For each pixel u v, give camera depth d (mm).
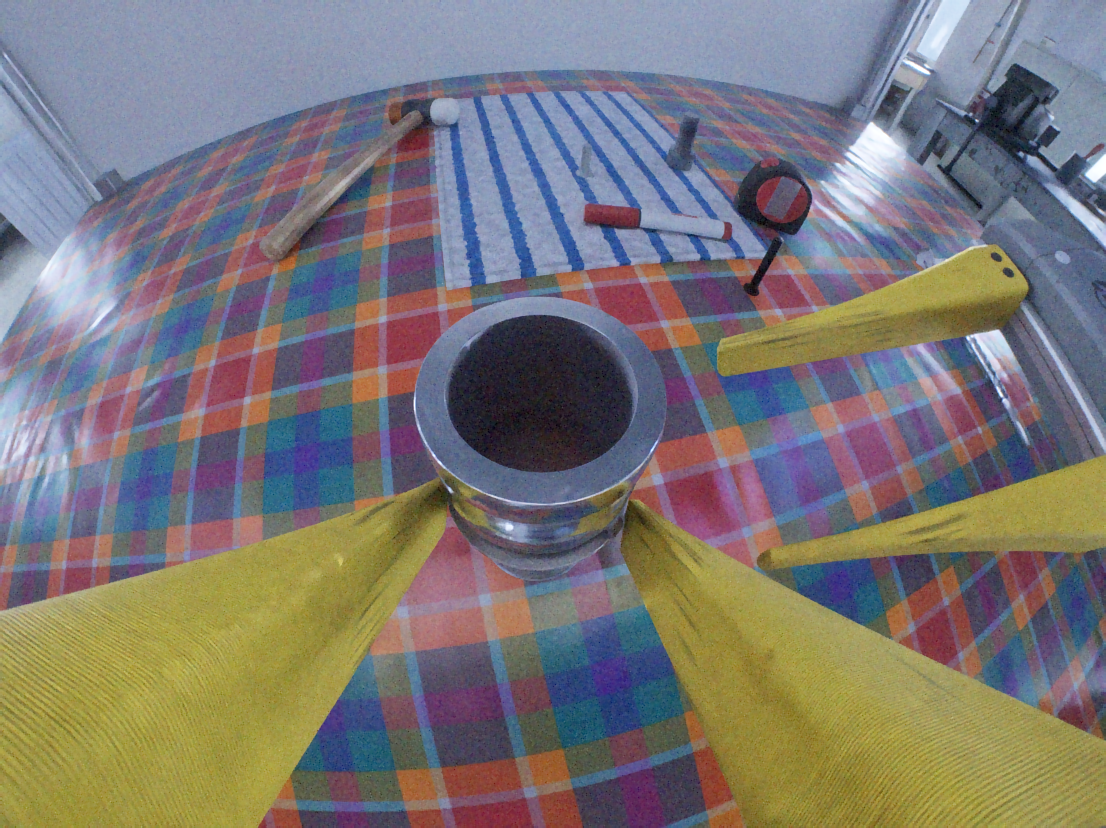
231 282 314
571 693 186
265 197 380
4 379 258
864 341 105
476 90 511
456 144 411
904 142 2762
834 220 393
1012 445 261
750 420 262
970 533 63
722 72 593
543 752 170
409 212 353
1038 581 197
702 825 147
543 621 204
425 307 297
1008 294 78
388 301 299
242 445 241
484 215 343
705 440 255
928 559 214
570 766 167
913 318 93
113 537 200
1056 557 205
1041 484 57
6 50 199
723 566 60
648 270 322
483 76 547
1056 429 74
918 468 248
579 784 162
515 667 192
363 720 172
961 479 244
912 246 394
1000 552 212
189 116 432
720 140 461
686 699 184
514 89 513
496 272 309
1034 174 655
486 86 520
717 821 148
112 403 251
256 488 228
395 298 301
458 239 327
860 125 619
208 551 206
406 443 247
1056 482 54
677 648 61
